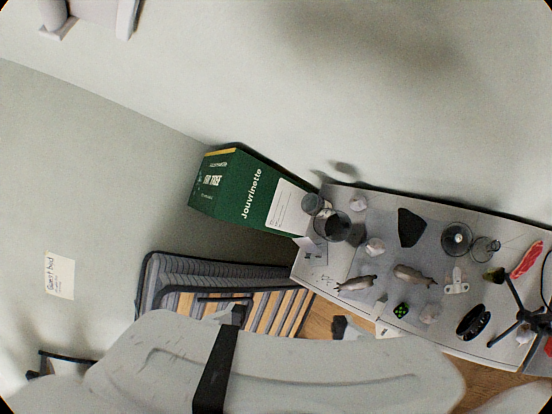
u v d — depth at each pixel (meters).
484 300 0.264
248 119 0.438
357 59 0.169
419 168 0.348
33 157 0.321
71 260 0.479
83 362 0.426
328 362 0.082
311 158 0.567
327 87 0.240
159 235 0.749
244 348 0.090
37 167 0.342
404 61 0.141
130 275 0.672
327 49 0.171
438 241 0.407
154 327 0.090
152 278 0.602
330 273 0.607
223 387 0.054
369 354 0.085
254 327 0.785
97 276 0.565
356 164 0.481
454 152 0.234
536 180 0.127
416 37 0.105
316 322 1.345
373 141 0.336
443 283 0.363
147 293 0.603
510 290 0.213
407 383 0.057
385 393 0.055
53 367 0.291
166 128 0.685
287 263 1.367
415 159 0.324
